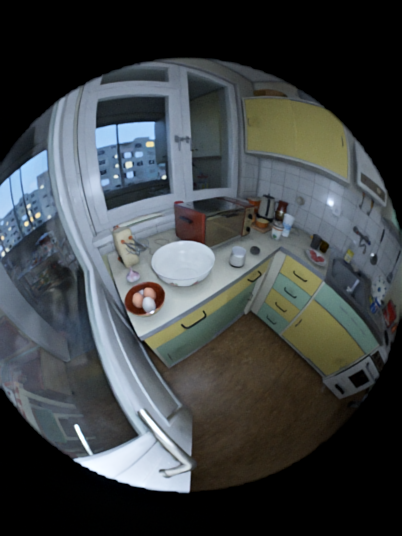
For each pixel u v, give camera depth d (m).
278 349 1.025
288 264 0.774
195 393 0.834
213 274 0.582
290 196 0.927
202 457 0.340
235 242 0.771
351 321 0.386
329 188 0.538
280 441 0.287
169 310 0.462
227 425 0.583
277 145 0.556
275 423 0.479
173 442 0.077
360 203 0.308
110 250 0.753
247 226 0.755
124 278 0.583
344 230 0.577
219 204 0.660
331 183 0.493
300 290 0.746
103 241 0.627
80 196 0.470
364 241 0.400
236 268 0.605
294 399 0.599
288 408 0.552
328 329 0.576
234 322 1.308
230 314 1.040
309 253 0.684
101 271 0.772
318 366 0.665
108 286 0.859
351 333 0.376
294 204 0.934
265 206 0.998
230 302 0.875
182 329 0.583
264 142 0.619
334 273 0.702
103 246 0.712
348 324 0.408
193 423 0.627
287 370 0.844
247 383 0.848
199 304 0.487
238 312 1.167
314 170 0.525
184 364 1.031
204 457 0.339
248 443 0.391
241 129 0.666
